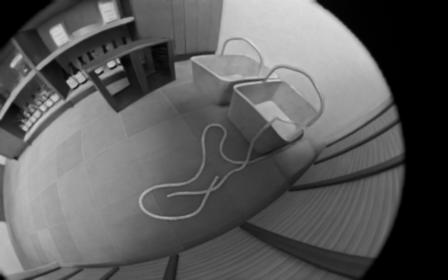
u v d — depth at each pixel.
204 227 0.373
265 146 0.379
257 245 0.152
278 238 0.127
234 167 0.437
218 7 0.229
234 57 0.483
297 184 0.283
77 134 0.520
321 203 0.124
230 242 0.213
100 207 0.399
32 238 0.289
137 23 0.280
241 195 0.403
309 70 0.236
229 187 0.415
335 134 0.272
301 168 0.421
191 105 0.538
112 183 0.431
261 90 0.426
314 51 0.134
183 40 0.496
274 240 0.129
